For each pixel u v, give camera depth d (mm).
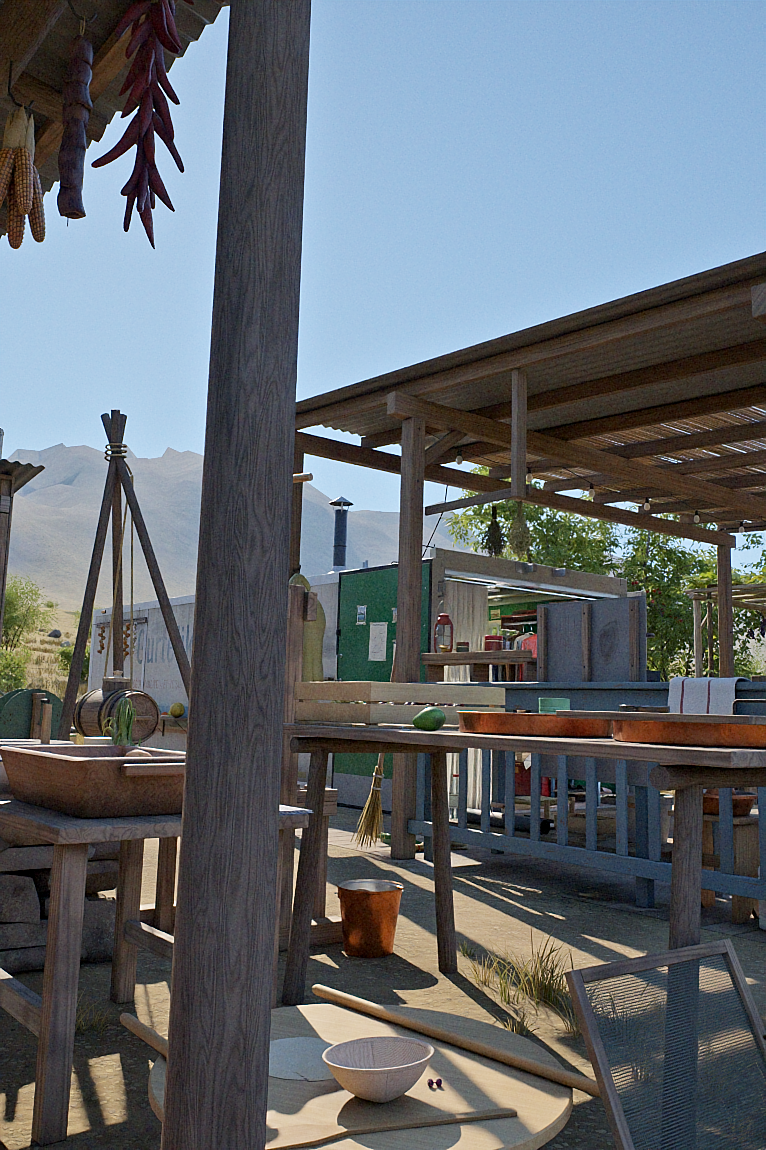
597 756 1838
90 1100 1923
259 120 1084
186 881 982
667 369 4828
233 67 1113
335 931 3244
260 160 1079
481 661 4856
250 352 1046
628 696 4051
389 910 3085
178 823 1886
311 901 2628
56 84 2474
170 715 10152
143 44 1525
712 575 11134
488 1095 1474
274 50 1101
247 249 1064
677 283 3896
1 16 2020
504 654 4735
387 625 7406
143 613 11245
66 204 1750
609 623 4248
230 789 979
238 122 1094
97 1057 2153
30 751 2055
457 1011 2550
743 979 1714
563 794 4274
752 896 3526
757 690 3654
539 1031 2412
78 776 1863
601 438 6471
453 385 5153
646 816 4013
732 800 3827
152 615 11054
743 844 3796
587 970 1516
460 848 5475
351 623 7770
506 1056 1600
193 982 958
